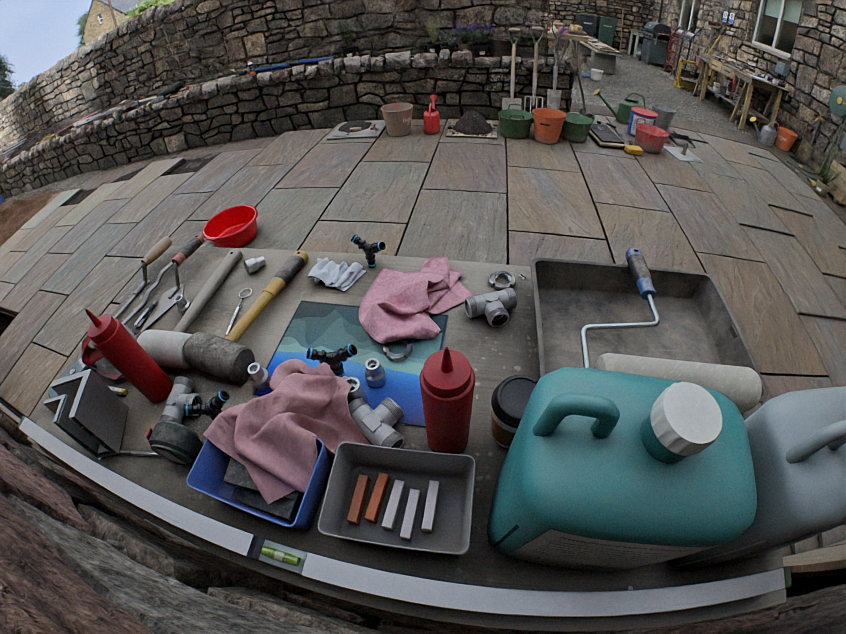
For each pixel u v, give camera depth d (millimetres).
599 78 4945
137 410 510
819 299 1523
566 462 206
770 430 209
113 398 479
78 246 2505
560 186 2453
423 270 694
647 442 196
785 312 1490
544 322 594
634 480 187
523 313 614
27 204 3670
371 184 2605
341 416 479
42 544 130
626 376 246
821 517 145
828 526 143
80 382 435
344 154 3060
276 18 3467
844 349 1251
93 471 370
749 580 235
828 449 166
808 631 148
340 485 396
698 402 178
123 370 449
